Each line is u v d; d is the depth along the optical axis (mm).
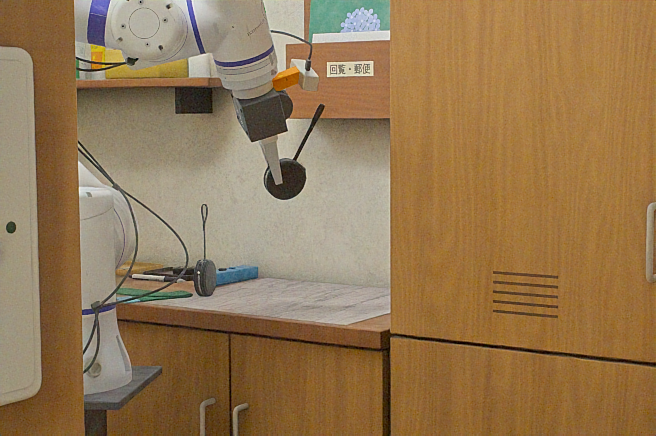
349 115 2430
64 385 481
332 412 2105
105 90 2887
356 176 2523
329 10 2488
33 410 468
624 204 1791
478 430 1952
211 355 2243
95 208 1768
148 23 1779
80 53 2826
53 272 473
